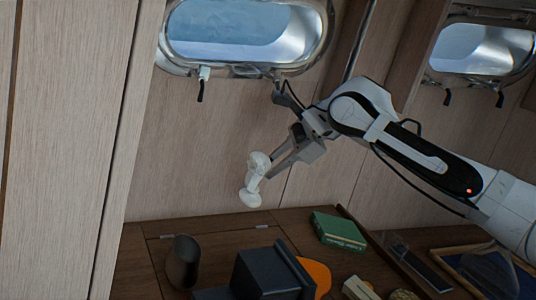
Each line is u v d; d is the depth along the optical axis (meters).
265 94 1.036
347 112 0.724
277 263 0.749
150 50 0.239
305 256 1.020
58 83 0.228
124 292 0.835
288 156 0.900
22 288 0.265
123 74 0.238
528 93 1.341
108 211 0.267
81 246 0.269
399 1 1.073
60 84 0.228
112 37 0.229
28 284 0.266
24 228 0.252
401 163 0.623
